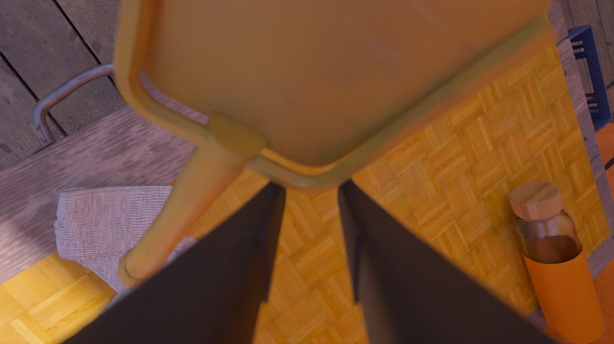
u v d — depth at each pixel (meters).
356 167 0.091
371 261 0.056
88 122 0.757
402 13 0.062
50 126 0.734
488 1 0.058
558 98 0.475
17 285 0.276
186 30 0.073
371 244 0.059
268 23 0.068
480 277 0.462
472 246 0.450
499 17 0.060
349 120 0.087
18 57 0.701
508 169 0.457
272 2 0.065
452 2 0.059
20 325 0.280
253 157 0.093
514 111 0.448
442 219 0.426
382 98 0.079
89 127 0.282
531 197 0.419
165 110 0.086
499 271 0.473
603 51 1.342
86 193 0.273
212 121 0.090
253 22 0.069
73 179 0.282
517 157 0.460
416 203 0.409
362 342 0.405
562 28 0.463
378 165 0.384
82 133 0.281
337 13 0.064
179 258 0.052
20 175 0.269
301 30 0.068
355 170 0.092
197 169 0.100
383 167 0.386
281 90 0.082
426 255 0.053
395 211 0.399
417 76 0.073
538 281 0.457
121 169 0.294
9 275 0.275
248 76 0.080
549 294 0.453
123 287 0.298
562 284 0.434
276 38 0.071
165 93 0.090
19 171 0.269
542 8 0.058
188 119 0.089
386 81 0.075
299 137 0.095
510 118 0.447
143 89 0.083
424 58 0.069
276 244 0.083
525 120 0.457
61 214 0.266
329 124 0.089
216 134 0.089
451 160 0.420
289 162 0.346
